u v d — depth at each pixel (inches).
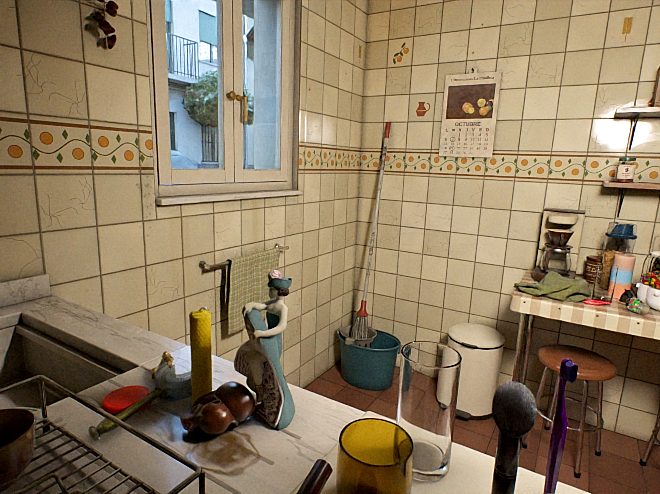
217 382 28.17
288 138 78.13
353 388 93.04
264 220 73.22
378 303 103.84
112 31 43.52
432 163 91.41
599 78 73.68
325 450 21.92
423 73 89.48
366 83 96.62
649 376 76.49
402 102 92.85
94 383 33.88
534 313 64.19
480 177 86.60
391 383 94.03
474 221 88.62
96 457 19.36
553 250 72.41
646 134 71.40
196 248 60.88
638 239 74.21
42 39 40.80
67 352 34.34
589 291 66.03
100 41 45.51
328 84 84.49
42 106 41.60
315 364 95.35
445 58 86.64
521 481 19.46
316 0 77.34
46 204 43.10
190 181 60.09
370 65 95.45
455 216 90.56
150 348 32.77
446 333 95.79
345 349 93.75
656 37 68.80
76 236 46.11
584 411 67.48
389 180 97.31
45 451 21.08
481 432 79.25
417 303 98.34
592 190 76.71
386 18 91.84
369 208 101.13
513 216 84.44
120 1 46.73
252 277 68.74
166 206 55.54
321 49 80.72
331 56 83.99
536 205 81.94
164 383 27.80
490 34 81.59
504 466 15.43
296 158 79.56
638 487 66.84
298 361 88.91
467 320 92.67
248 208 69.20
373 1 92.80
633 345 77.07
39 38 40.58
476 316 91.51
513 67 80.38
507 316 88.05
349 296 105.40
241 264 65.73
